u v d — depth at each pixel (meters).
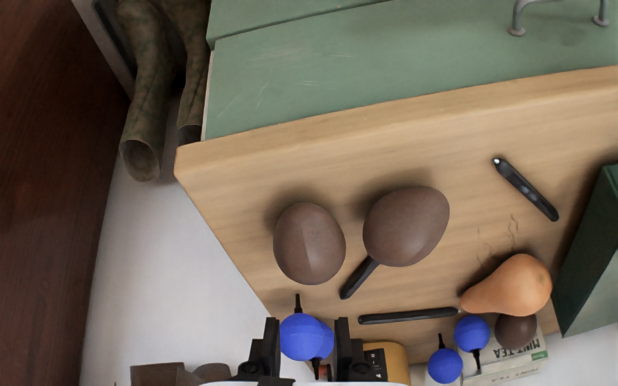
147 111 1.093
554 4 0.419
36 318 0.814
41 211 0.899
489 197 0.420
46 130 0.956
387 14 0.458
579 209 0.447
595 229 0.408
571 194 0.425
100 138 1.189
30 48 0.919
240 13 0.518
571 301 0.495
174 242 1.064
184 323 0.940
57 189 0.968
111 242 1.108
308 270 0.382
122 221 1.139
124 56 1.250
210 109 0.432
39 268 0.858
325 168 0.378
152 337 0.937
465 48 0.405
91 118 1.156
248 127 0.406
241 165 0.369
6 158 0.810
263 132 0.374
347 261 0.490
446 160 0.378
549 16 0.409
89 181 1.105
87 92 1.151
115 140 1.269
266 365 0.229
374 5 0.472
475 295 0.529
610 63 0.358
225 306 0.943
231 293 0.957
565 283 0.511
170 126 1.299
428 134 0.354
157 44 1.173
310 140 0.358
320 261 0.379
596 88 0.325
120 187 1.209
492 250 0.495
